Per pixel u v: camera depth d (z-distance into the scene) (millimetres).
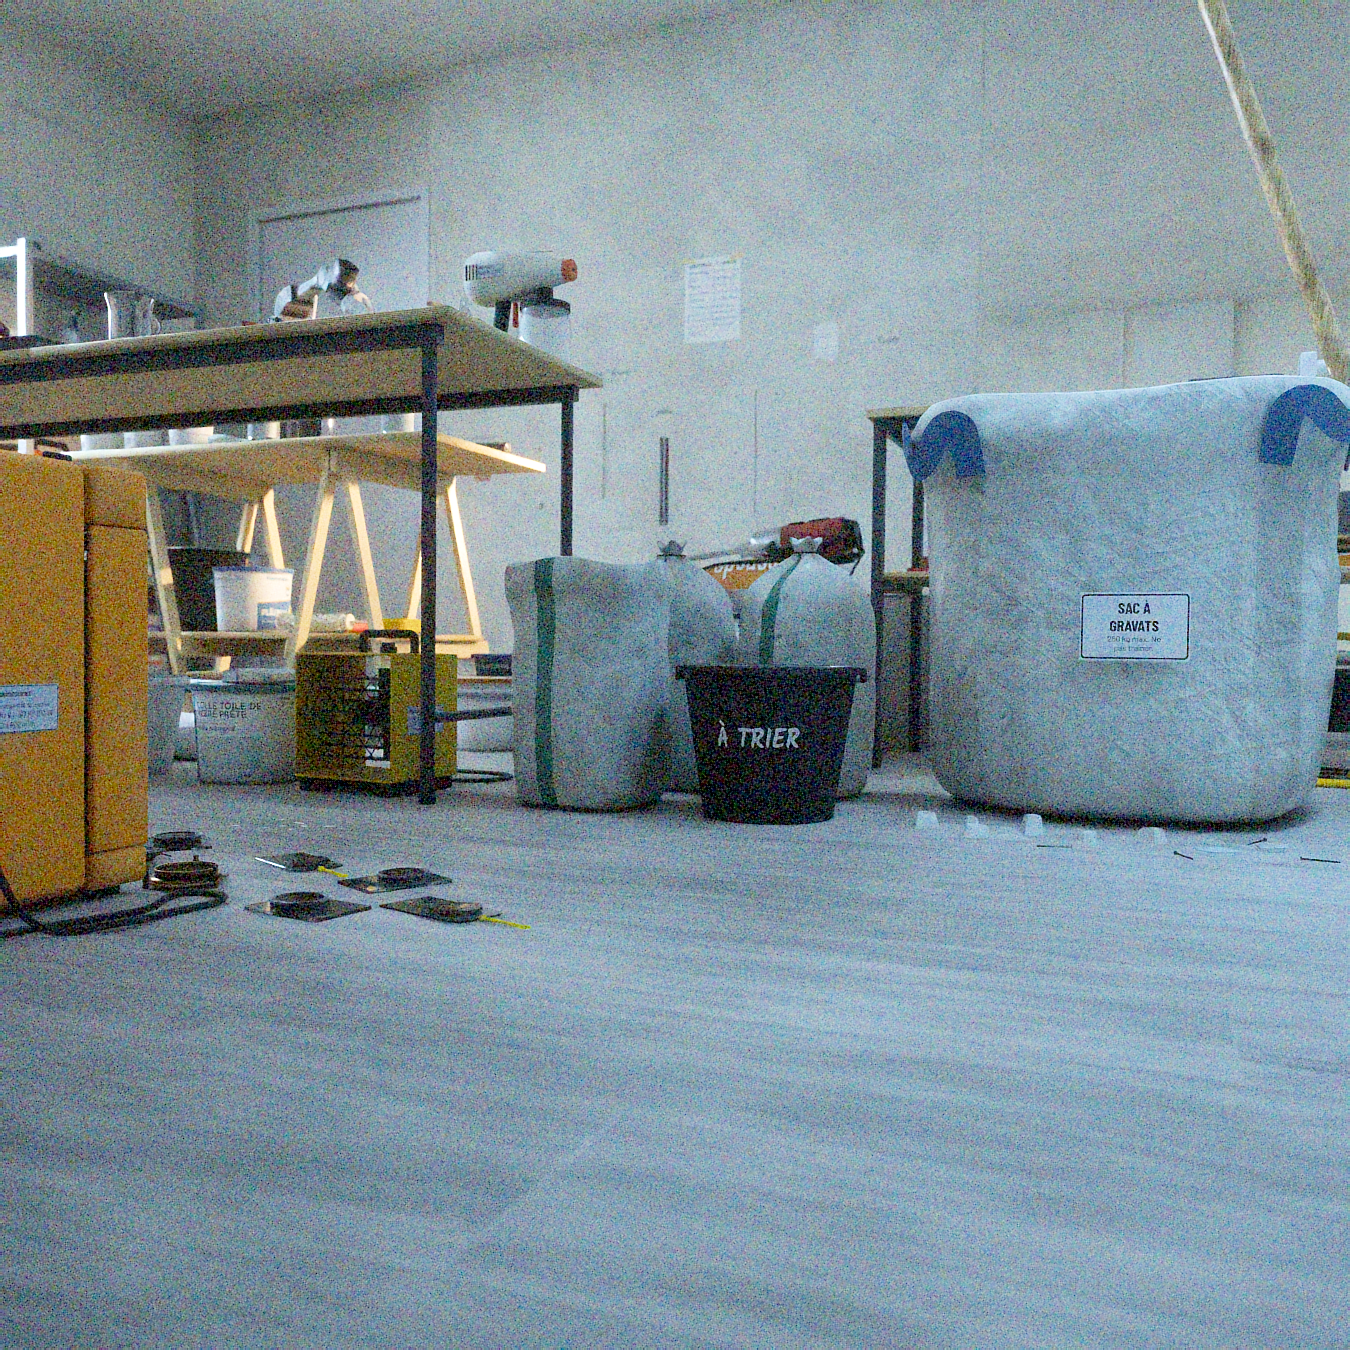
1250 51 4636
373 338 2045
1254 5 4307
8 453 1153
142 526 1296
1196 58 4694
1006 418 1882
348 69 4859
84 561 1325
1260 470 1781
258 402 2695
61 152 4690
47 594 1185
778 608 2145
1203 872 1490
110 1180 612
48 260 4251
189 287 5311
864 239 4232
